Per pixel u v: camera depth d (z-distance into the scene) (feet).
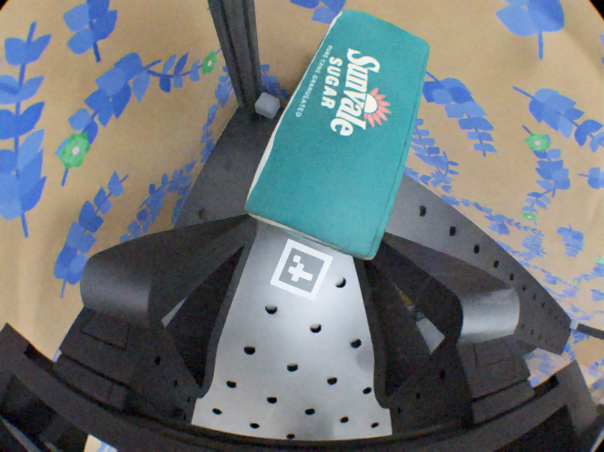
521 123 0.295
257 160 0.783
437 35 0.255
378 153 0.221
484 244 0.857
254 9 0.355
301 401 0.804
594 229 0.304
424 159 0.657
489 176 0.518
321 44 0.218
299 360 0.801
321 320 0.805
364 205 0.221
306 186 0.216
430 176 0.733
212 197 0.774
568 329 0.971
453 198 0.775
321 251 0.802
